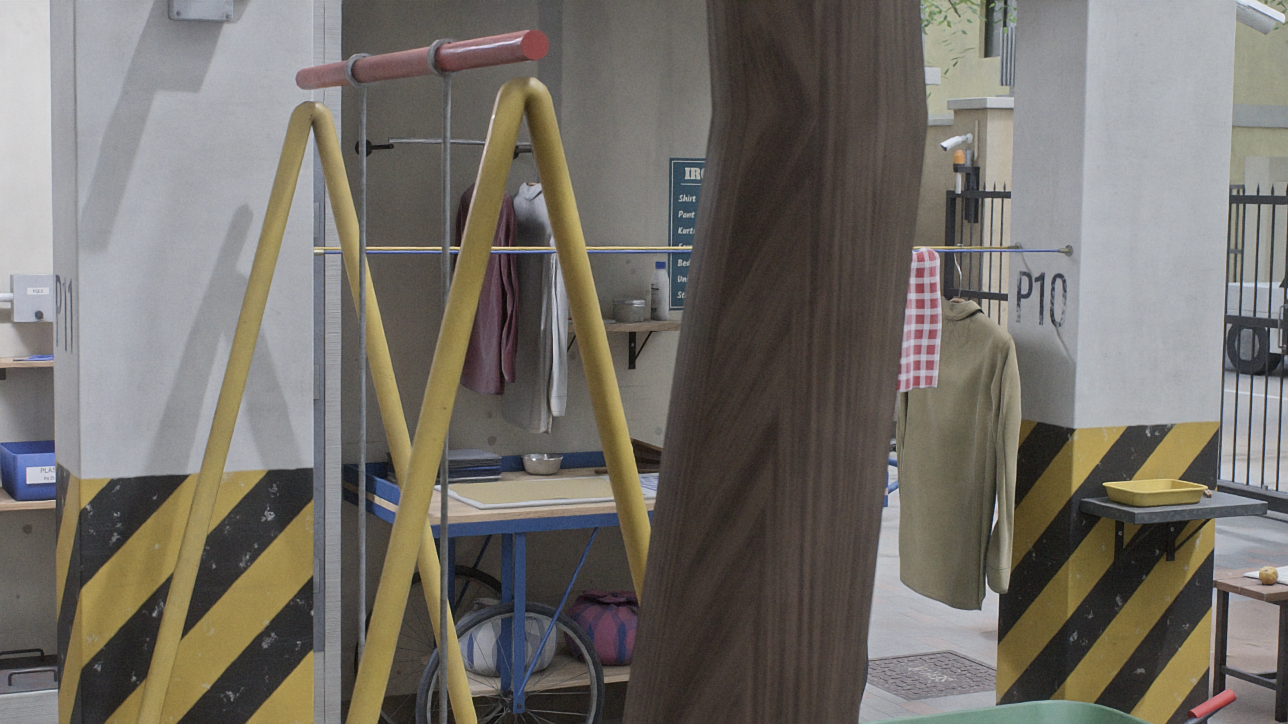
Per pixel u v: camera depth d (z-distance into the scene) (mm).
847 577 2094
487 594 6242
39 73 5514
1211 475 4843
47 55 5519
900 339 2109
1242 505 4631
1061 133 4661
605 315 6338
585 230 6282
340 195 3663
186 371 3720
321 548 5571
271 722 3852
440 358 2666
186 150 3685
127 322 3665
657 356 6432
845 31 2021
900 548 4987
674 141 6393
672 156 6394
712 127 2114
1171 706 4850
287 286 3791
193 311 3716
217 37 3692
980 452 4659
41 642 5650
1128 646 4775
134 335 3672
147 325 3681
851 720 2135
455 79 6049
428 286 6068
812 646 2075
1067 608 4687
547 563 6324
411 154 6008
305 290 3807
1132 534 4750
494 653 5704
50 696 5280
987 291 12988
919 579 4912
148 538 3716
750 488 2057
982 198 12974
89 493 3661
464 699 3879
